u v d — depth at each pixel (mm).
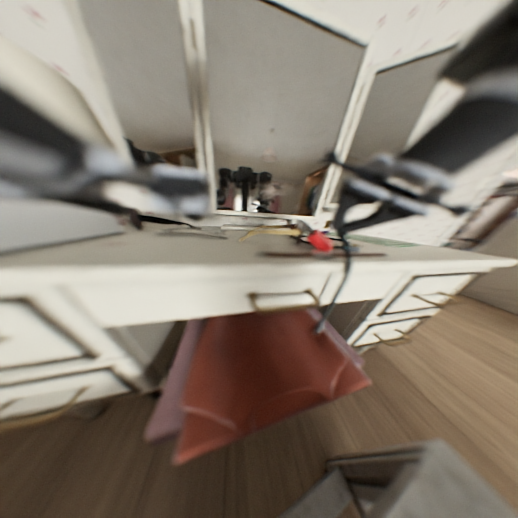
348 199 143
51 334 152
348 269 165
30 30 255
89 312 146
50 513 261
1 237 122
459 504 124
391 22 339
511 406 471
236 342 273
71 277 109
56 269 105
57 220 162
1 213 126
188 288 156
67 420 374
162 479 302
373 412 432
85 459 319
